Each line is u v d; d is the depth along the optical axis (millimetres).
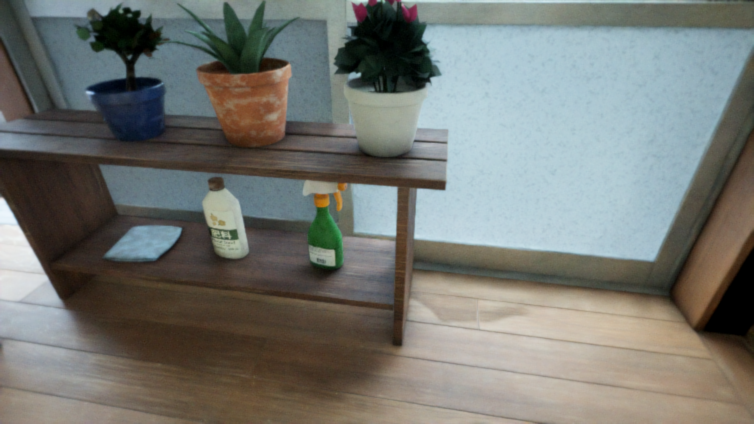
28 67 1035
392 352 862
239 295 1017
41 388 790
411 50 617
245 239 947
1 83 1032
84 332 914
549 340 888
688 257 953
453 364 834
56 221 957
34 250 923
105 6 940
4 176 834
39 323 938
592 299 999
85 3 945
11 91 1039
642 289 1023
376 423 725
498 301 994
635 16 740
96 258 960
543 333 905
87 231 1046
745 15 710
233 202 887
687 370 819
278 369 825
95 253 977
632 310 966
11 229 1288
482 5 773
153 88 762
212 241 947
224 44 663
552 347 871
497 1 766
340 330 916
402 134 696
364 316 953
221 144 780
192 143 789
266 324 932
